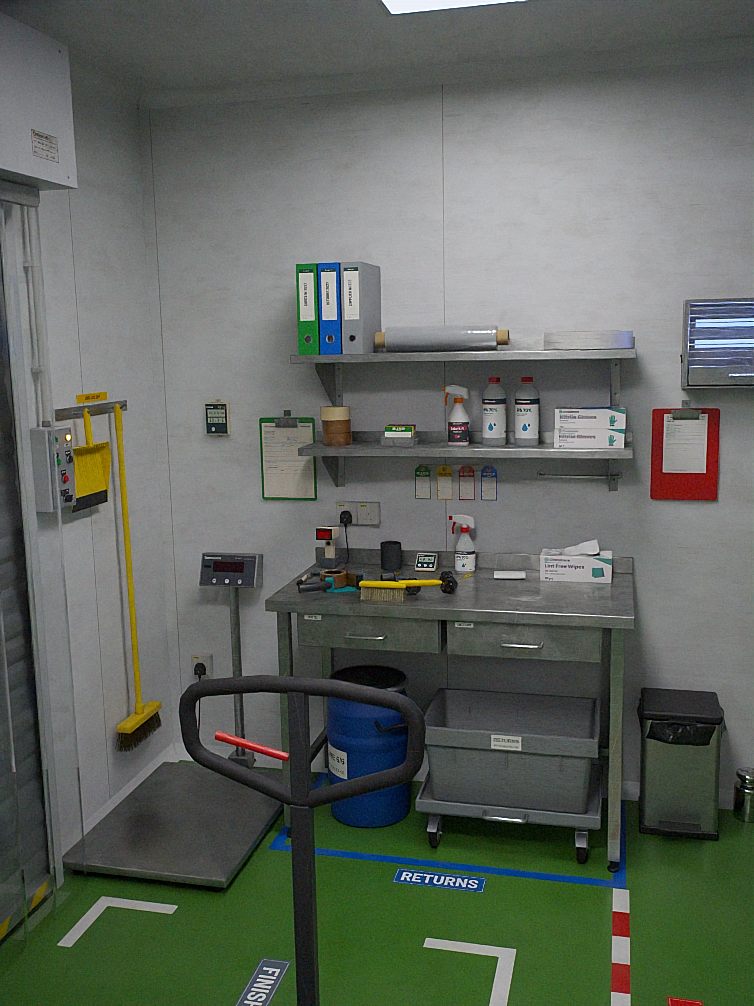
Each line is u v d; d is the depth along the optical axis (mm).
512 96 3514
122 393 3783
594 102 3452
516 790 3371
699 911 3042
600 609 3179
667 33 3200
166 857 3304
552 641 3187
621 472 3630
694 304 3433
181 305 3945
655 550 3649
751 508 3543
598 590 3415
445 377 3734
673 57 3363
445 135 3592
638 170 3453
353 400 3836
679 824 3435
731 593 3608
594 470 3656
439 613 3236
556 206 3538
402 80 3590
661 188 3444
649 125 3421
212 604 4126
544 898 3127
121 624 3810
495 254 3617
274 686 1598
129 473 3849
